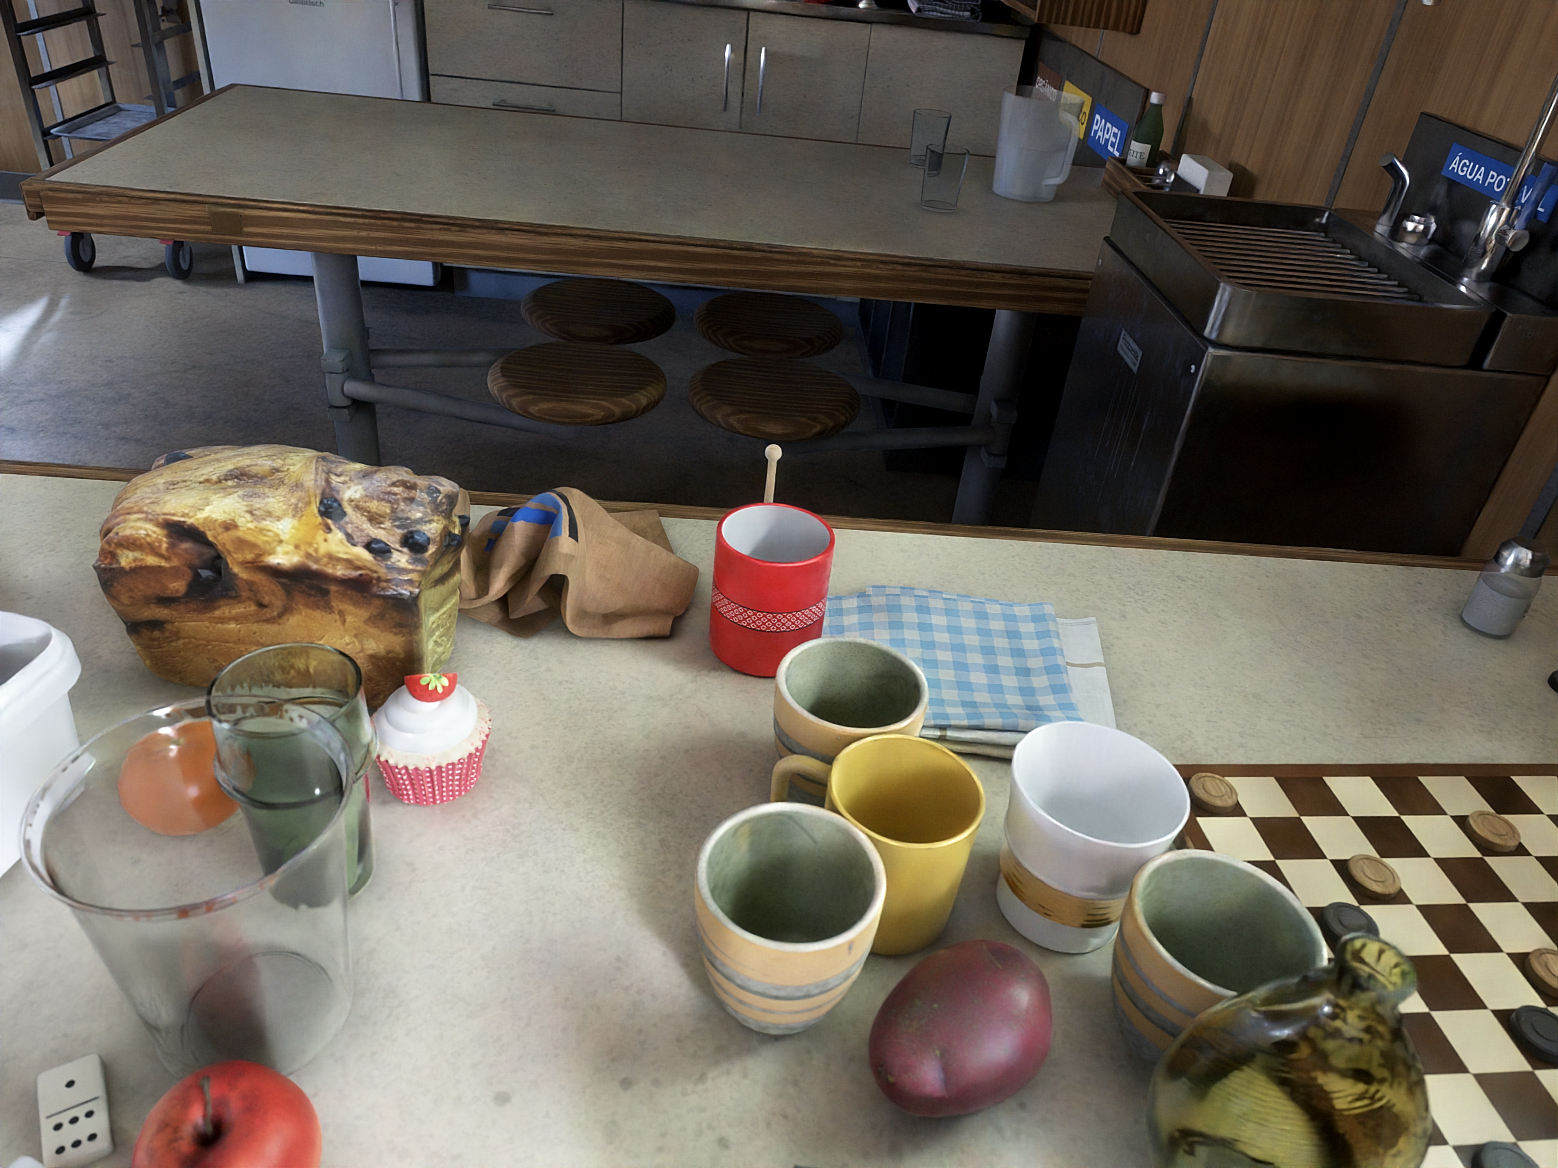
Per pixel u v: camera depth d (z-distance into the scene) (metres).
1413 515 1.194
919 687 0.627
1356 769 0.715
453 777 0.619
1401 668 0.842
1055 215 1.883
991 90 3.026
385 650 0.654
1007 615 0.826
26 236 3.400
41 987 0.513
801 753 0.609
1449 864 0.651
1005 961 0.493
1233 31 1.852
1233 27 1.853
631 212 1.650
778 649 0.742
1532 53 1.164
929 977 0.494
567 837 0.620
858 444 2.003
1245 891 0.537
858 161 2.074
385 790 0.636
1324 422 1.127
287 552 0.616
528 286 3.335
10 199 3.638
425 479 0.664
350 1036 0.508
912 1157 0.486
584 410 1.768
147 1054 0.491
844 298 3.340
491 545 0.840
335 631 0.651
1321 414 1.122
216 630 0.662
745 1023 0.518
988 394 2.094
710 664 0.763
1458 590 0.950
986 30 2.915
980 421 2.128
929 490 2.596
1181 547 0.966
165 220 1.508
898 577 0.880
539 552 0.764
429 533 0.648
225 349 2.862
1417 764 0.725
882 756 0.592
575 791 0.650
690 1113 0.493
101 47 3.262
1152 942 0.488
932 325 2.455
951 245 1.671
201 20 2.883
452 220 1.537
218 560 0.624
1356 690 0.813
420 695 0.604
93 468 0.898
